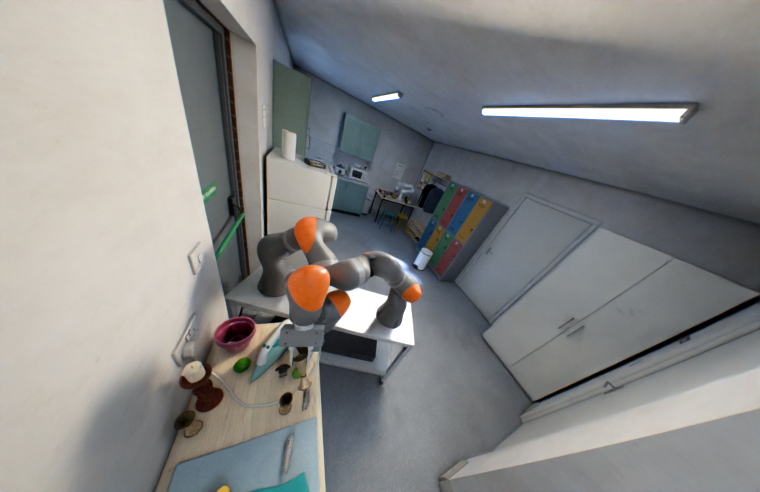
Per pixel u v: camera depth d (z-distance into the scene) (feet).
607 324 5.336
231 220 4.719
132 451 1.297
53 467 0.830
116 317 1.113
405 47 3.860
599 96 2.795
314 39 5.549
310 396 2.510
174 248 1.612
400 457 4.296
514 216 9.443
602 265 5.526
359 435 4.354
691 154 3.081
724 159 2.834
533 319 7.016
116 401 1.148
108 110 0.963
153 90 1.237
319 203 5.972
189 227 1.813
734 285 3.770
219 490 1.569
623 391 3.953
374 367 5.145
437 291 10.836
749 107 1.937
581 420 3.751
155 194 1.344
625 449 1.955
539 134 5.104
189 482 1.627
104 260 1.015
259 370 2.421
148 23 1.142
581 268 5.938
